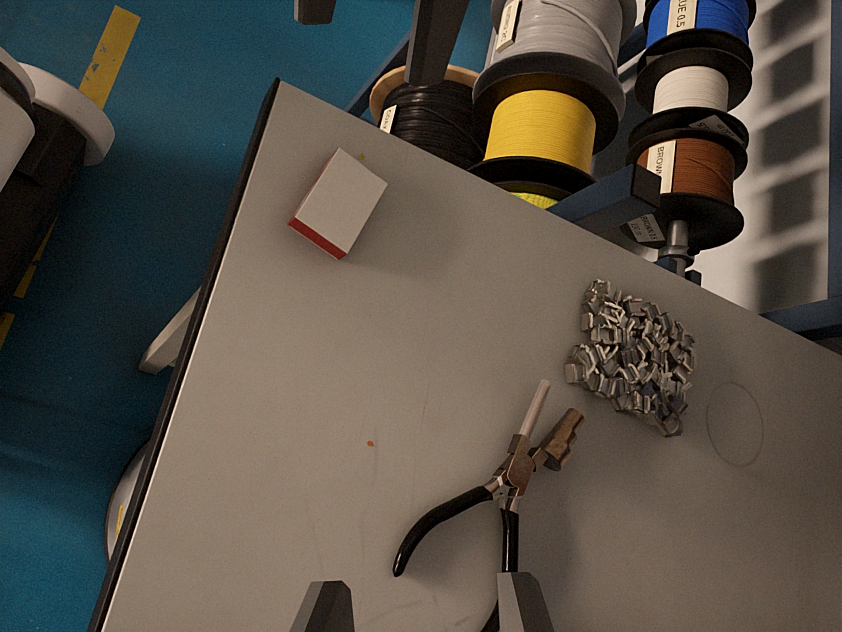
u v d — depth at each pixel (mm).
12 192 970
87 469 1117
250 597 339
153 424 1177
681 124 640
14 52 1189
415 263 422
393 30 1584
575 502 444
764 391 554
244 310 366
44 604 1054
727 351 542
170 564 325
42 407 1104
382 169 424
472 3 1716
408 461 394
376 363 397
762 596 507
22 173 965
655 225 644
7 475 1064
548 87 866
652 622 454
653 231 655
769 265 757
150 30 1312
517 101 882
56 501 1088
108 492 1125
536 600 138
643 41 1040
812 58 801
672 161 613
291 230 388
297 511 359
